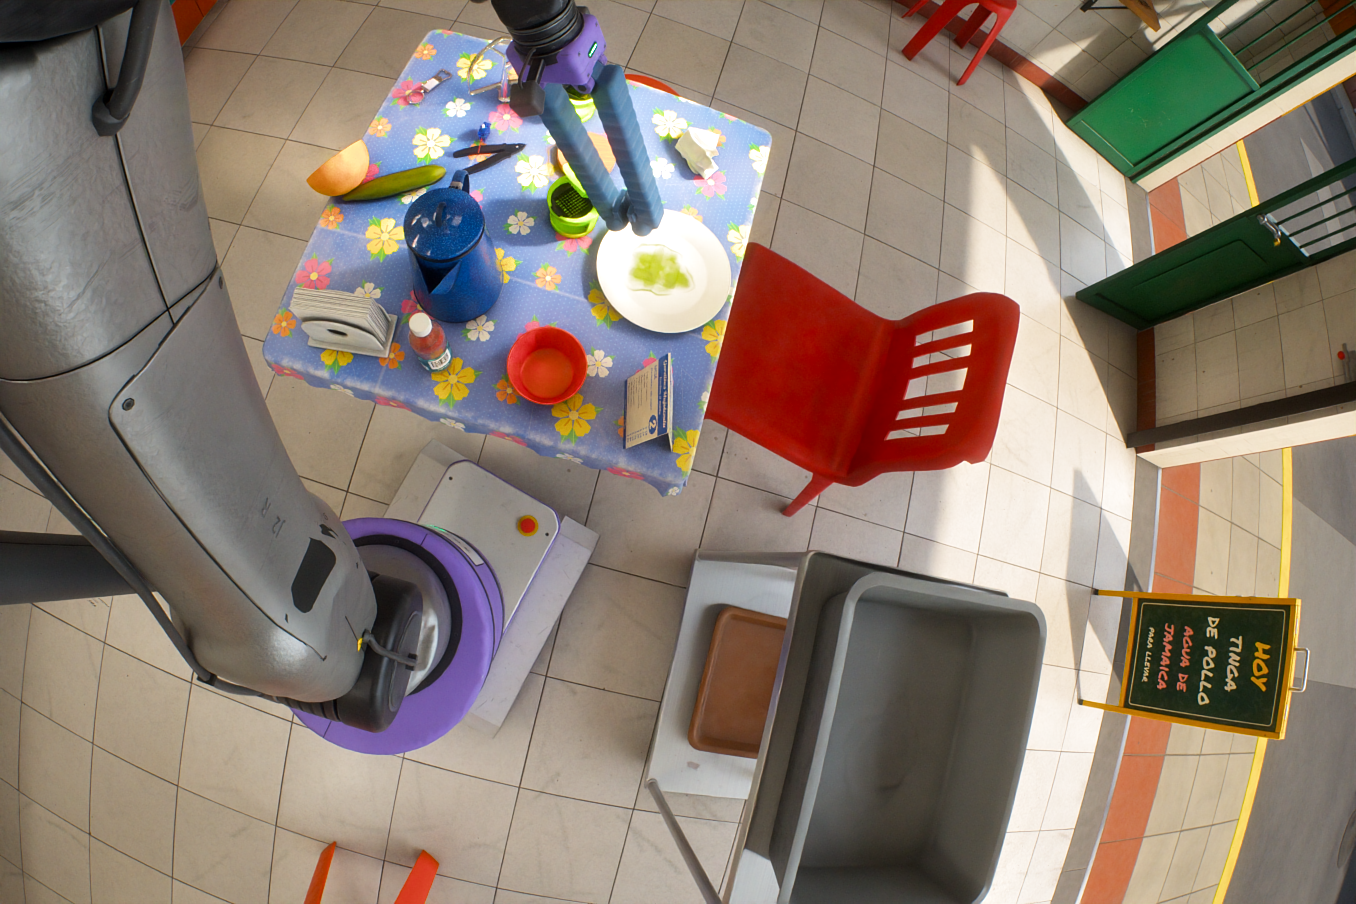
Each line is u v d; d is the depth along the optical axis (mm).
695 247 951
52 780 1065
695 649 1470
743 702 1478
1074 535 2023
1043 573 1962
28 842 983
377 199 839
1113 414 2171
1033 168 2266
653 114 977
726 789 1438
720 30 1948
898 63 2152
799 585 877
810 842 841
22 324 87
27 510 1165
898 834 878
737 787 1445
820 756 724
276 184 1488
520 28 421
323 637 304
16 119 59
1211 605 1581
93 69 73
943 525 1870
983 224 2116
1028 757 1852
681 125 987
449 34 905
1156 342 2173
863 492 1810
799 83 1993
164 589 210
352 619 359
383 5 1641
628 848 1494
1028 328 2096
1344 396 1225
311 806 1300
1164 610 1739
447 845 1378
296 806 1289
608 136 567
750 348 1297
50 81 63
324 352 793
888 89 2106
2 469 1146
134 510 155
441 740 1421
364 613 391
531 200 901
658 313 920
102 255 100
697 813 1555
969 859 806
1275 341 1573
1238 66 1580
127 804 1138
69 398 110
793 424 1302
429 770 1400
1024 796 1830
